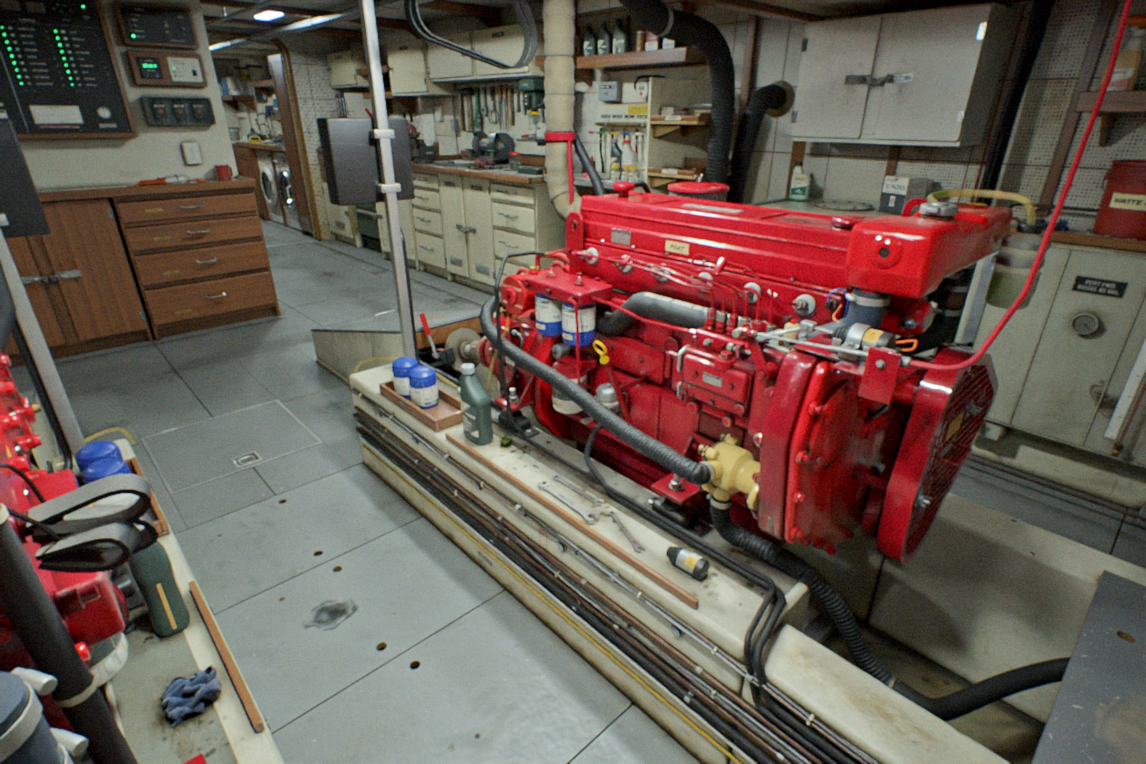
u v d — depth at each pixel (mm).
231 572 1781
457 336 2451
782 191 3122
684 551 1244
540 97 3688
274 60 5882
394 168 1913
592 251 1578
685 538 1328
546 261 3996
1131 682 1015
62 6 3014
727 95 2643
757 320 1134
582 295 1447
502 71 4044
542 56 3785
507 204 4167
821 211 2552
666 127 2894
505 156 4499
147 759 882
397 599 1685
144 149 3486
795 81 2915
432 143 5407
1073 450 2158
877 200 2795
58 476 651
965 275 1277
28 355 1418
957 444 1212
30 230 1372
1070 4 2139
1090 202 2251
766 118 3073
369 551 1869
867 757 932
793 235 1191
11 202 1336
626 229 1495
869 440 1243
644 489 1522
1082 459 2146
